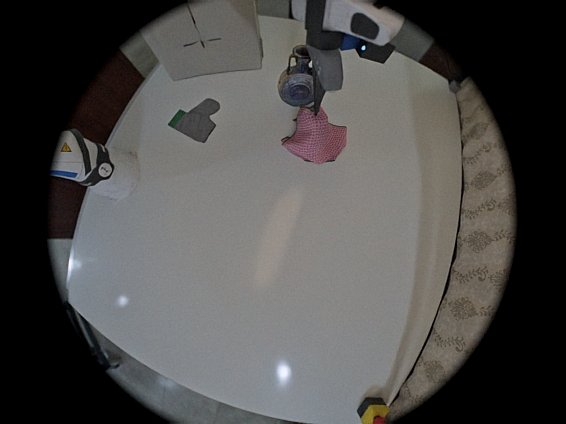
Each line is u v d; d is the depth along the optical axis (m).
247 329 0.380
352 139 0.437
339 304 0.388
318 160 0.401
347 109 0.449
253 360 0.370
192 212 0.413
